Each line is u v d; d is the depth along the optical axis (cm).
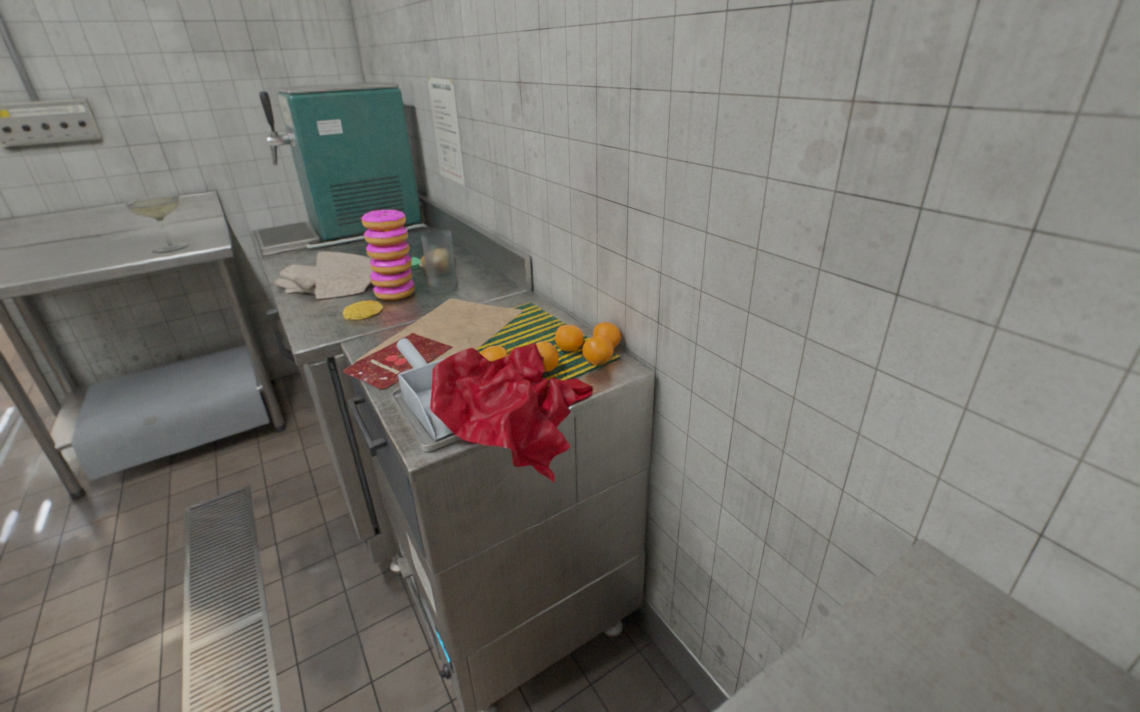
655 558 126.6
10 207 188.4
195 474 200.7
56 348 210.1
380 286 136.3
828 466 76.4
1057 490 53.3
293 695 129.8
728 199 78.8
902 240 59.4
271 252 175.5
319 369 120.7
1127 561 50.0
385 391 101.5
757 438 87.0
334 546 169.0
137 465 206.3
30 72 178.8
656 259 96.6
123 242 193.1
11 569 165.3
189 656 139.0
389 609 149.1
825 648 50.6
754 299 79.7
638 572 129.3
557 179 118.2
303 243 179.7
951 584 56.1
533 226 134.0
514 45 118.4
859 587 77.5
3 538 176.3
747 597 100.6
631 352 111.7
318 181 173.2
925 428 62.9
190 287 226.5
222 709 127.4
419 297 140.4
